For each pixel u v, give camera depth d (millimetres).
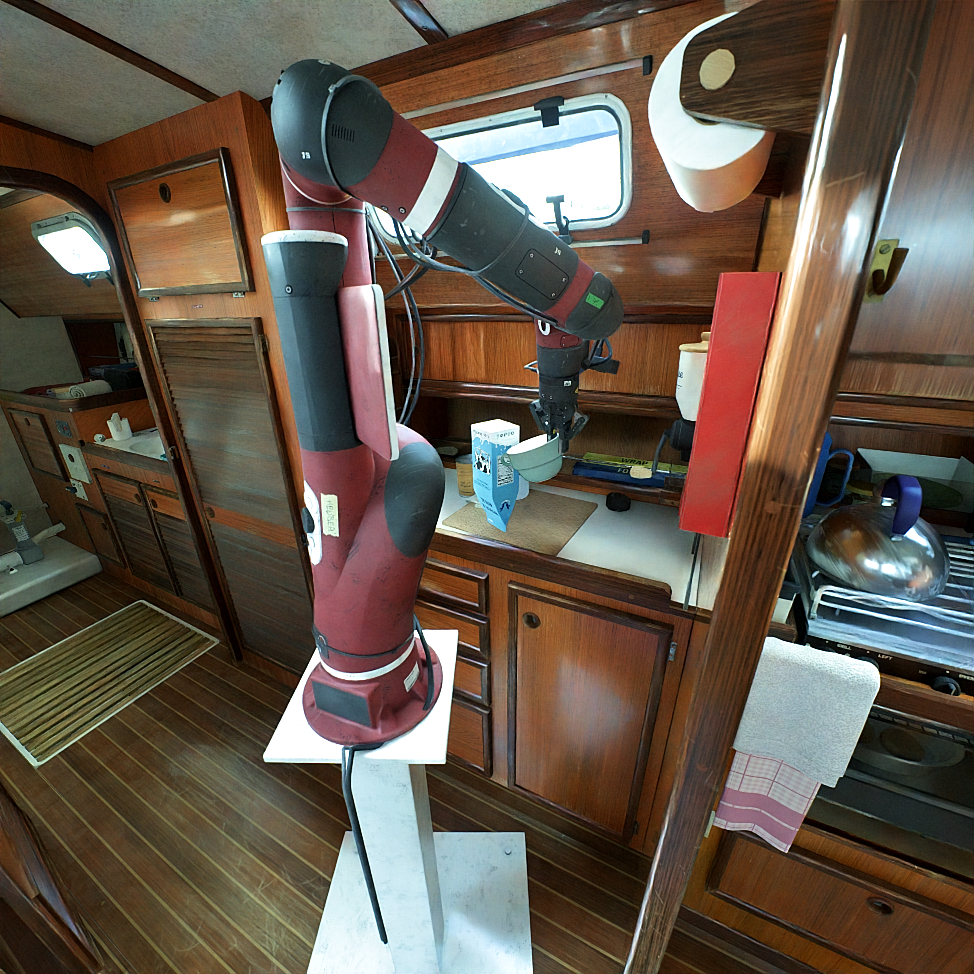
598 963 997
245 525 1457
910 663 654
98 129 1078
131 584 2417
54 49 772
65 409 1994
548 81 720
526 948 1016
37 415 2152
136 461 1830
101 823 1285
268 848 1229
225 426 1319
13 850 827
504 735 1214
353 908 1091
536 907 1099
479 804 1338
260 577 1541
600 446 1537
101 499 2188
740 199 516
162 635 2049
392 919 859
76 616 2176
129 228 1194
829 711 629
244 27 718
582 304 584
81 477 2171
